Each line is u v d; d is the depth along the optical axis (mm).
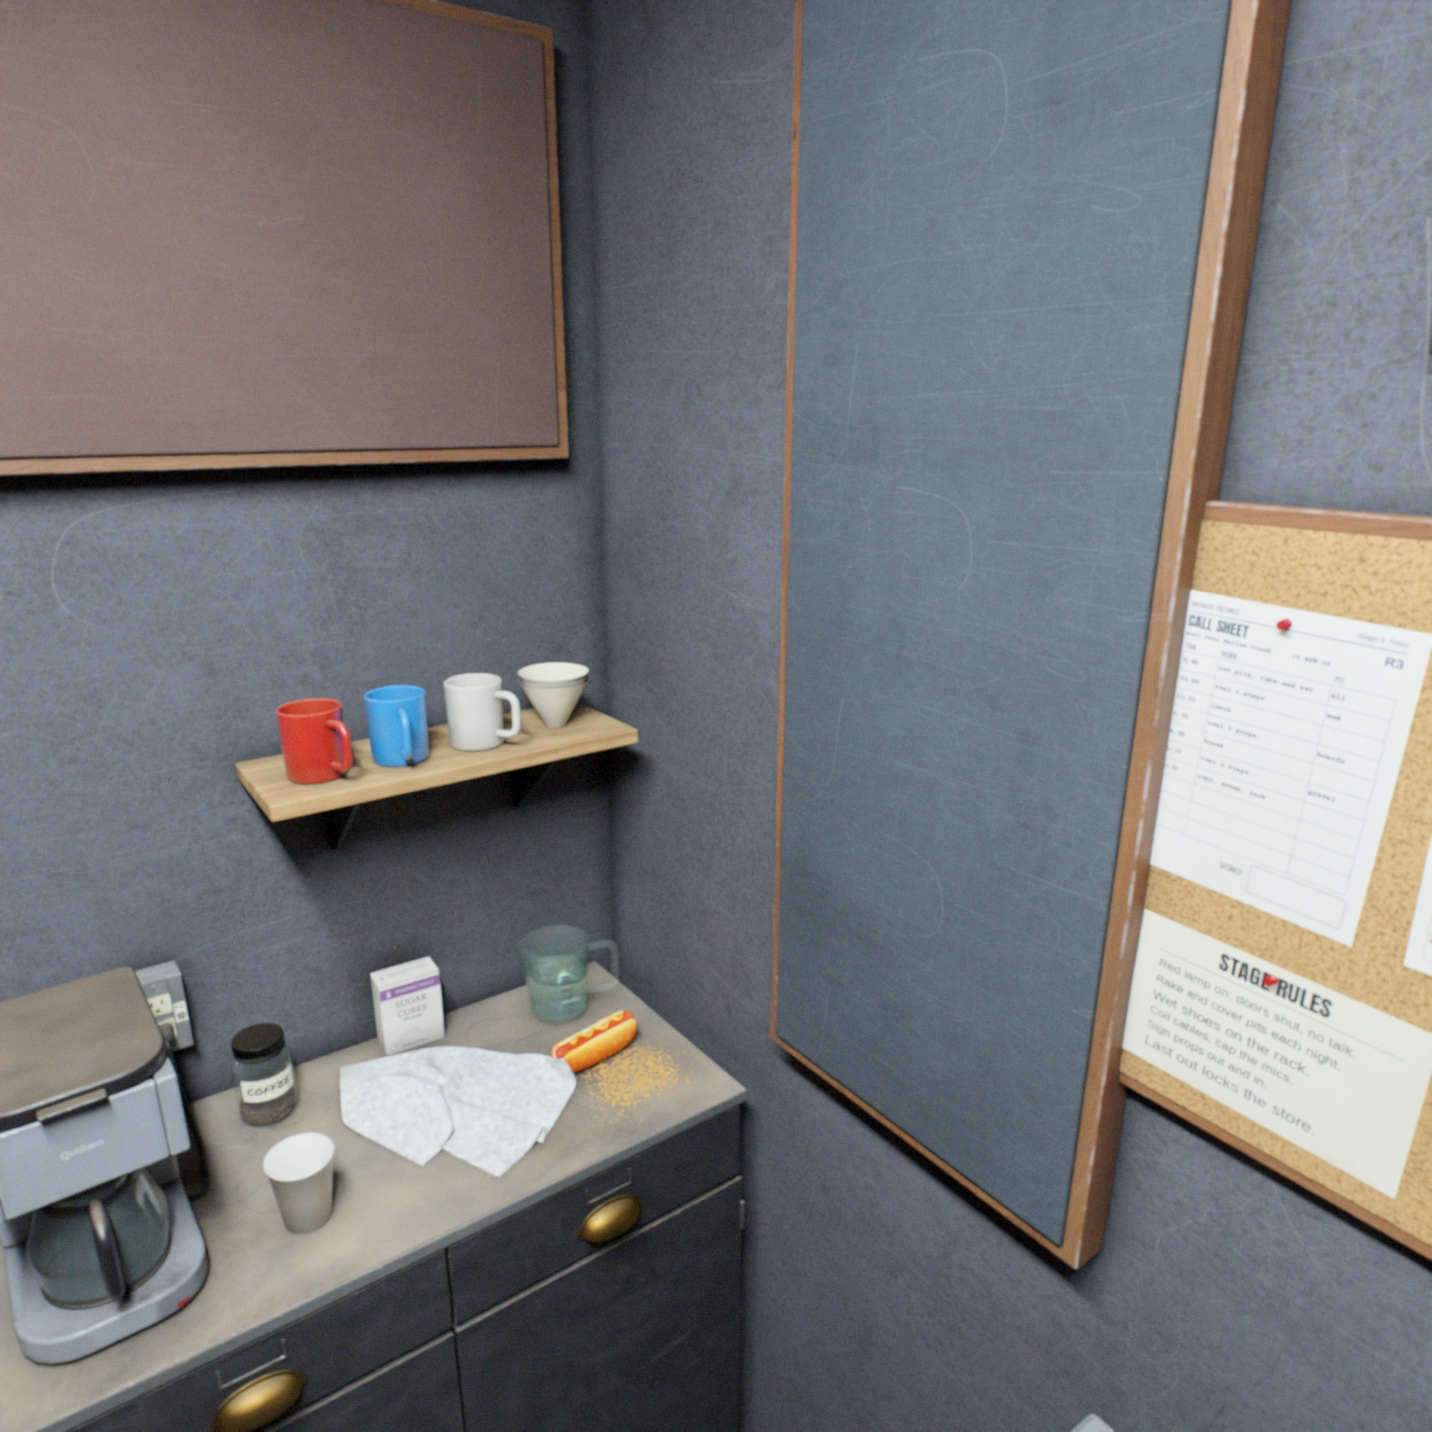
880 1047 1210
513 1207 1280
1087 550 866
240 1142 1378
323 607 1410
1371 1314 836
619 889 1814
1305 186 730
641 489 1522
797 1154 1497
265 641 1375
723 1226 1542
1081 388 843
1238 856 836
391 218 1285
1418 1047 748
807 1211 1503
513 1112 1434
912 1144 1203
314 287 1252
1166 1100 937
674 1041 1605
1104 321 816
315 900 1509
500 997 1724
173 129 1126
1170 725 864
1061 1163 1011
